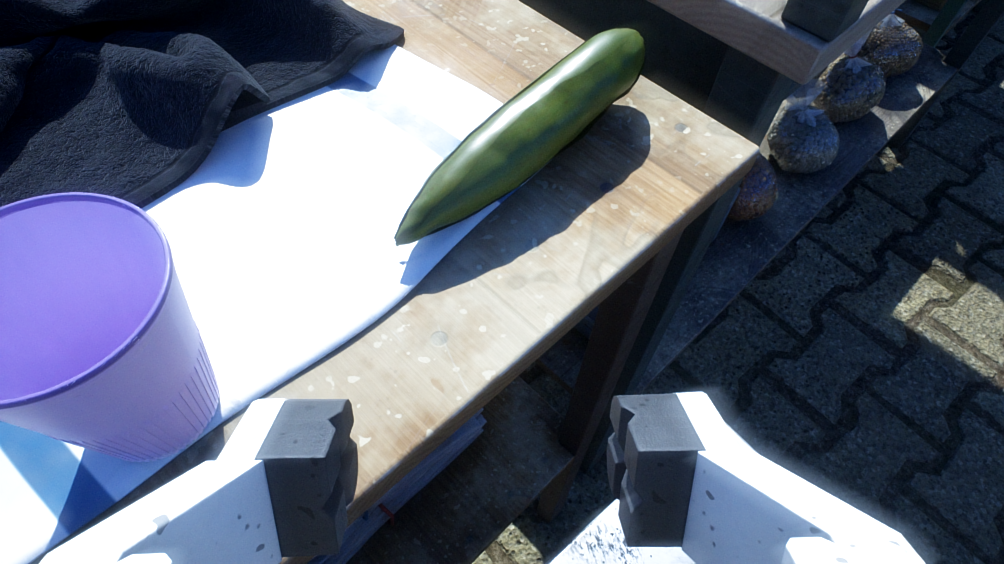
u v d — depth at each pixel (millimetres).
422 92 338
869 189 1379
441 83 342
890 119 1172
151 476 220
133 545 67
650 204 301
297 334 252
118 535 68
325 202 291
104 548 66
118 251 202
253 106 317
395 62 350
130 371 167
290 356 247
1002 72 1626
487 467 677
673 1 355
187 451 226
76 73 313
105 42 318
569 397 1070
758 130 405
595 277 276
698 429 88
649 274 392
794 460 1025
